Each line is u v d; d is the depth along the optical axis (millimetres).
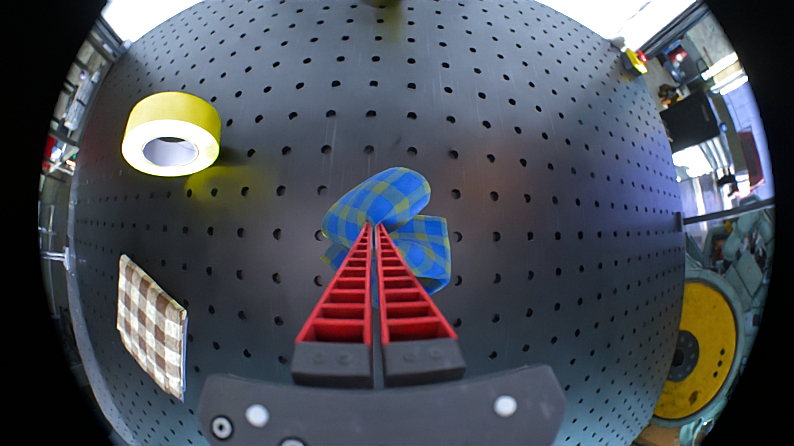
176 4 233
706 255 533
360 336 83
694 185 1790
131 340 162
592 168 318
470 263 269
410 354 67
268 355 224
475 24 332
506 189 288
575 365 269
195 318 214
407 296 102
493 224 279
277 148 259
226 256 234
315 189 259
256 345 224
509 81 317
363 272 117
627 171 336
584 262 292
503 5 359
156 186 225
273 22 285
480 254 272
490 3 354
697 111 705
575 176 309
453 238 283
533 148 303
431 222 265
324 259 248
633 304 300
